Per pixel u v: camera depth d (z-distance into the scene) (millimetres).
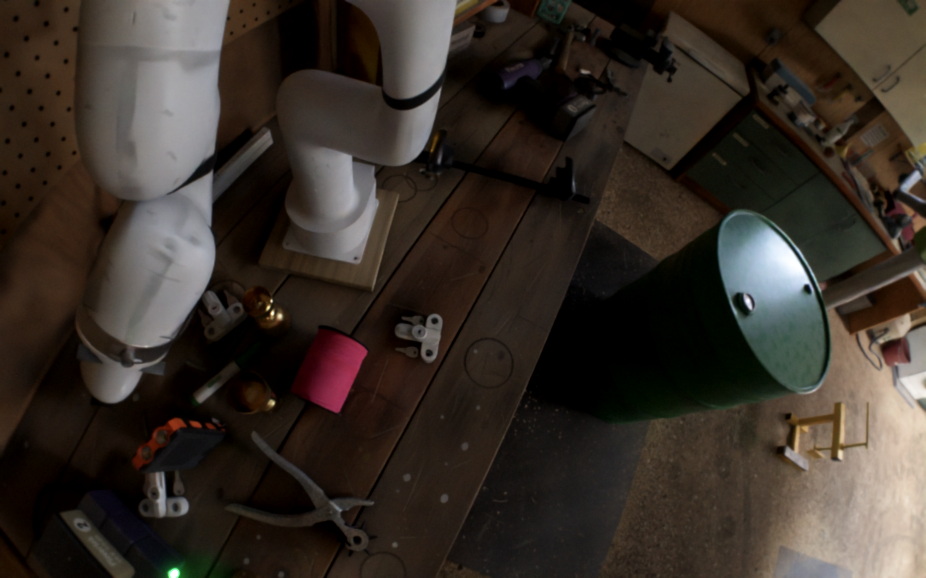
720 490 1579
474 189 690
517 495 1335
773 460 1746
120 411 379
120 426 372
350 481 449
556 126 795
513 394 560
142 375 409
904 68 1121
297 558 389
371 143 330
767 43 1720
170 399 412
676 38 1618
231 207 542
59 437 328
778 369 787
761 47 1762
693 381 984
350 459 461
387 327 545
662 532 1421
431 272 600
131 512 326
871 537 1772
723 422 1737
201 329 461
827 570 1558
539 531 1299
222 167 527
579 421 1522
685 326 949
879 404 2351
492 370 566
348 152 350
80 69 95
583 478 1429
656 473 1525
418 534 446
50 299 325
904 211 1797
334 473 447
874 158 1810
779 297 896
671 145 2180
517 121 805
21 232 249
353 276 541
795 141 1655
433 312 575
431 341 533
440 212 649
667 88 1886
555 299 647
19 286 267
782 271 951
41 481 292
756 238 965
